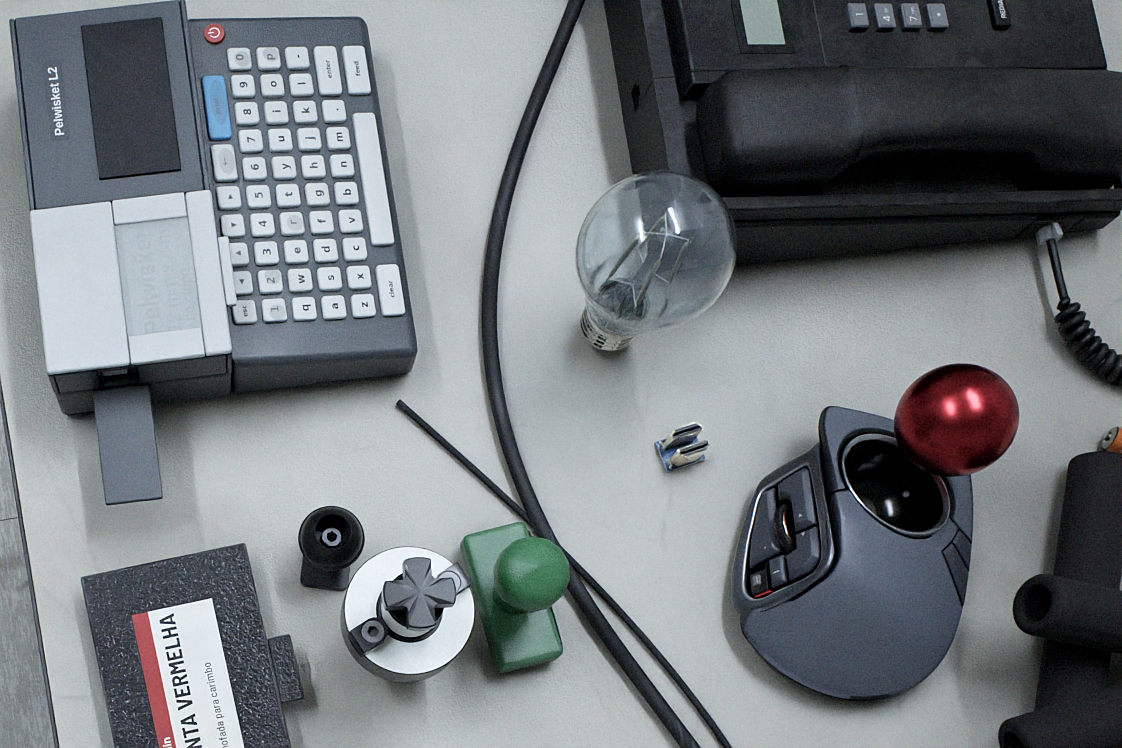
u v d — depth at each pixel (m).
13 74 0.645
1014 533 0.610
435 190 0.636
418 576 0.509
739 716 0.596
